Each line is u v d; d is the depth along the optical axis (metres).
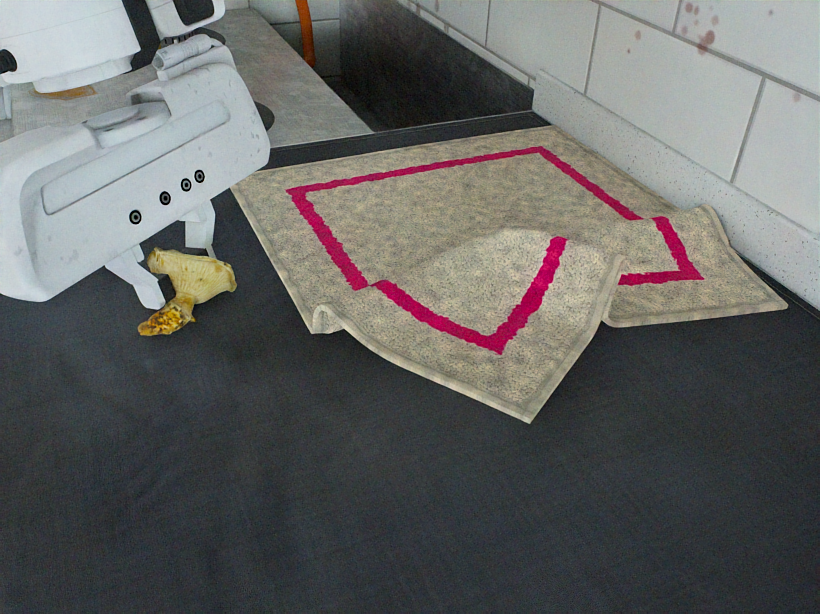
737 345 0.495
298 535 0.364
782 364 0.480
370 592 0.340
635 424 0.432
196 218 0.487
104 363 0.459
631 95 0.675
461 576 0.348
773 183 0.553
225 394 0.441
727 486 0.397
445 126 0.772
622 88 0.684
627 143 0.684
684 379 0.465
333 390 0.447
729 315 0.520
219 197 0.633
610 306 0.518
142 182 0.438
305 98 0.919
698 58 0.594
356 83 1.313
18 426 0.415
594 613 0.335
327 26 1.322
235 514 0.372
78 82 0.397
